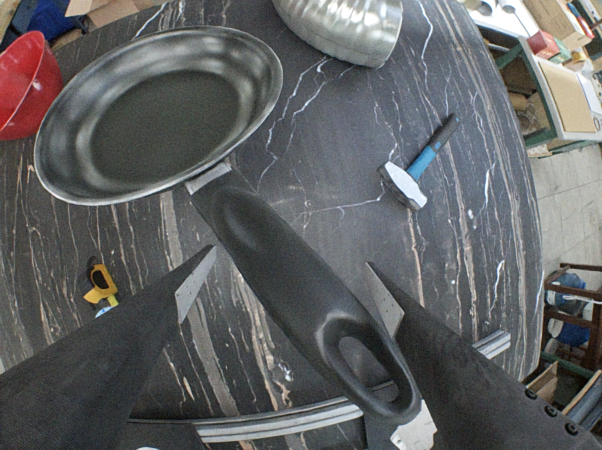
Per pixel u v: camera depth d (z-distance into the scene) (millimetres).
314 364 80
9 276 362
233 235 100
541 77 696
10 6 382
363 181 473
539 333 533
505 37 1186
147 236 422
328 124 469
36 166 104
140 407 401
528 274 526
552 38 613
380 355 84
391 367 82
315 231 459
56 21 876
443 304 487
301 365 448
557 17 618
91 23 1176
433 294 485
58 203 394
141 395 403
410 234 481
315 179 462
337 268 462
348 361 459
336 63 476
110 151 155
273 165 454
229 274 439
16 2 395
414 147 489
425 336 58
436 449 306
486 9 687
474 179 507
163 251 425
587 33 559
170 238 427
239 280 440
